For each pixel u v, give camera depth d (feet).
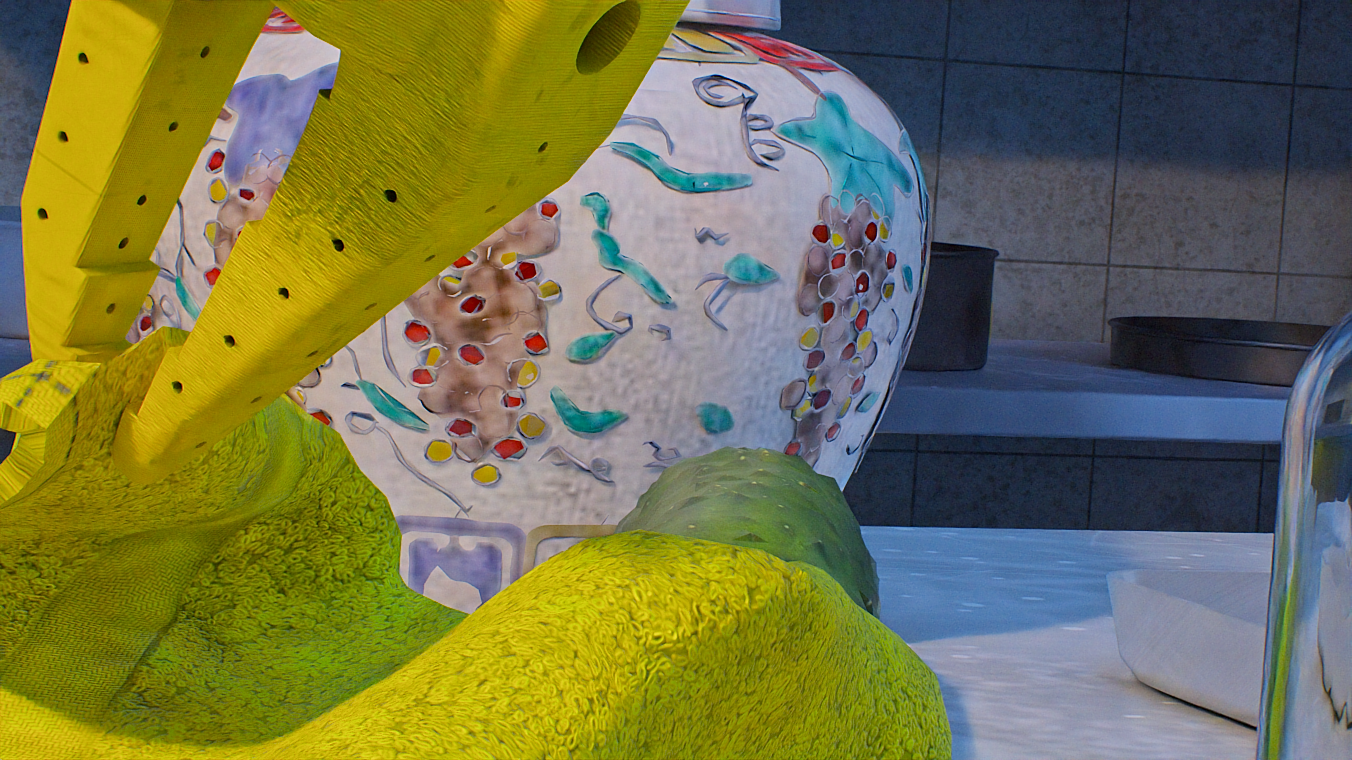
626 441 2.125
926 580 2.682
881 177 2.212
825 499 1.934
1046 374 7.566
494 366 2.090
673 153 2.104
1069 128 8.715
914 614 2.497
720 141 2.120
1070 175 8.730
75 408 1.318
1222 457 8.970
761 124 2.142
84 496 1.392
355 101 1.247
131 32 1.306
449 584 2.156
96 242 1.341
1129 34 8.748
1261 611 2.302
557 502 2.135
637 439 2.127
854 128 2.205
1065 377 7.515
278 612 1.550
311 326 1.289
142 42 1.304
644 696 1.274
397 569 1.592
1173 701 2.194
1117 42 8.738
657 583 1.299
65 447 1.327
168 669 1.493
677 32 2.194
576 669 1.250
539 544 2.147
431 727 1.200
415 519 2.140
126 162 1.327
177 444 1.334
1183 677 2.154
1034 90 8.670
